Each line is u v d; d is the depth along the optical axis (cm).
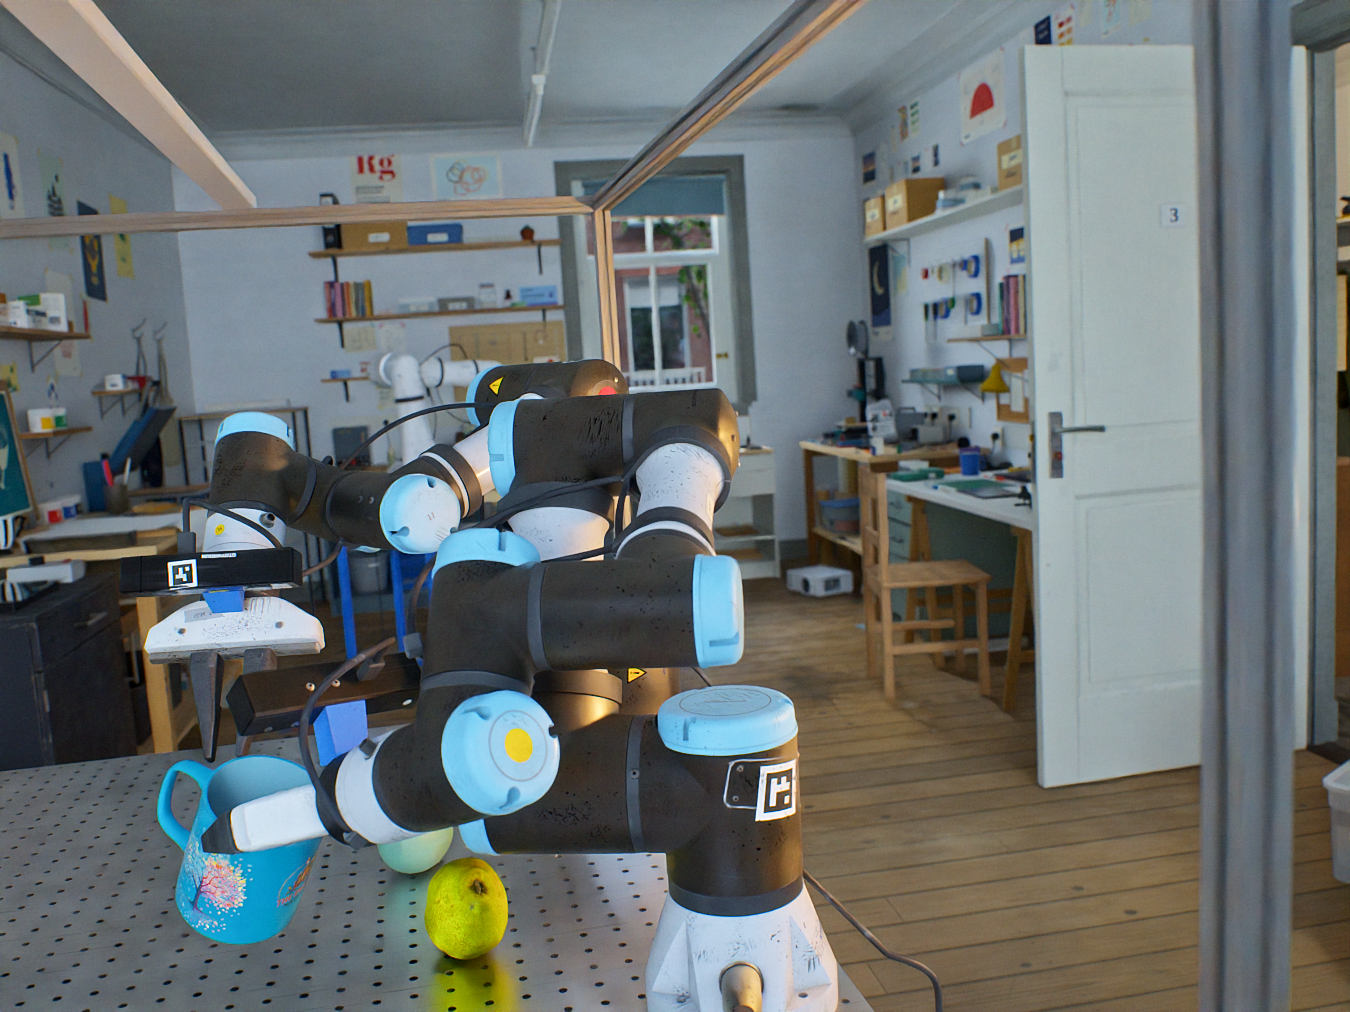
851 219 738.2
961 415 597.8
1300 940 246.3
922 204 591.6
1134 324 329.7
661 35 512.3
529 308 689.7
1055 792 338.2
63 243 483.8
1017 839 307.9
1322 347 345.1
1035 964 245.1
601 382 105.3
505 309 687.6
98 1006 81.8
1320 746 358.0
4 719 279.2
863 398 655.6
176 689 406.6
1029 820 319.6
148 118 86.5
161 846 110.6
